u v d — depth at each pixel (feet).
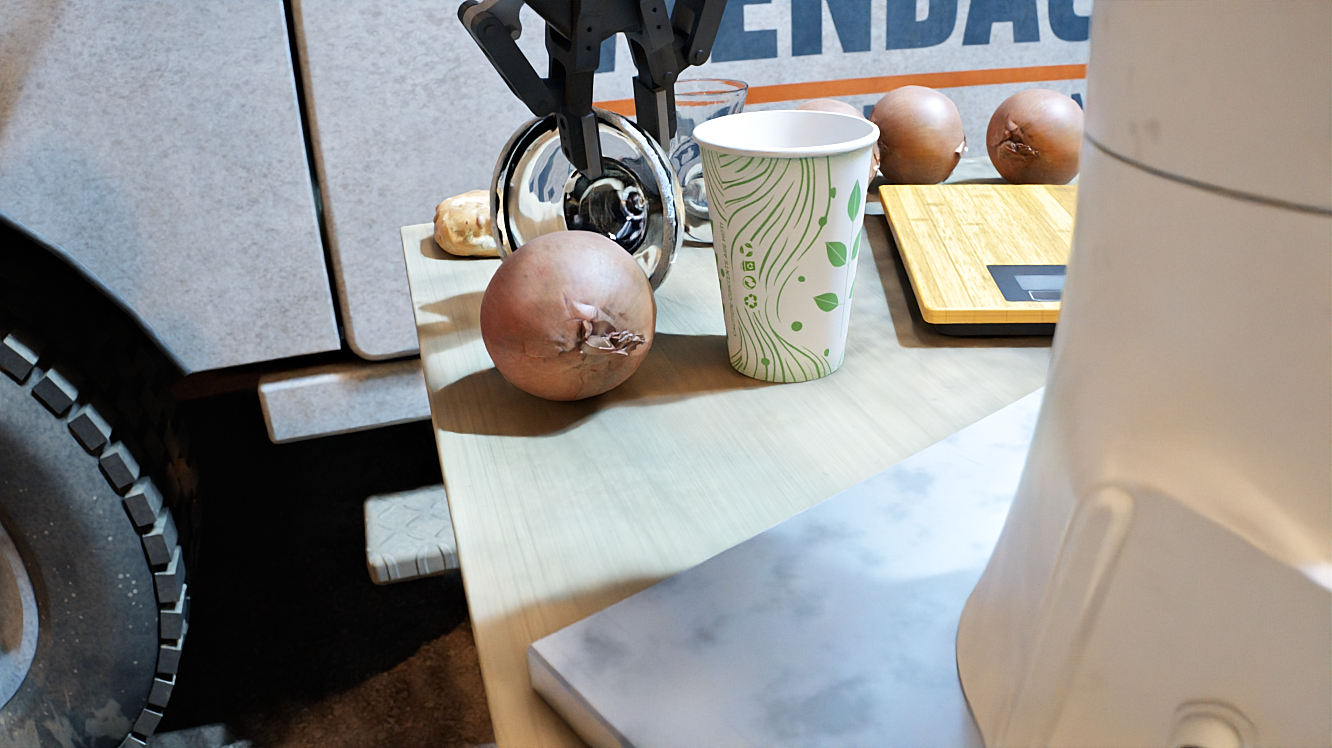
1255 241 0.535
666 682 0.862
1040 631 0.672
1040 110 2.216
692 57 1.590
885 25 3.409
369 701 4.535
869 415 1.400
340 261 3.197
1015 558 0.770
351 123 3.035
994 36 3.542
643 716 0.825
